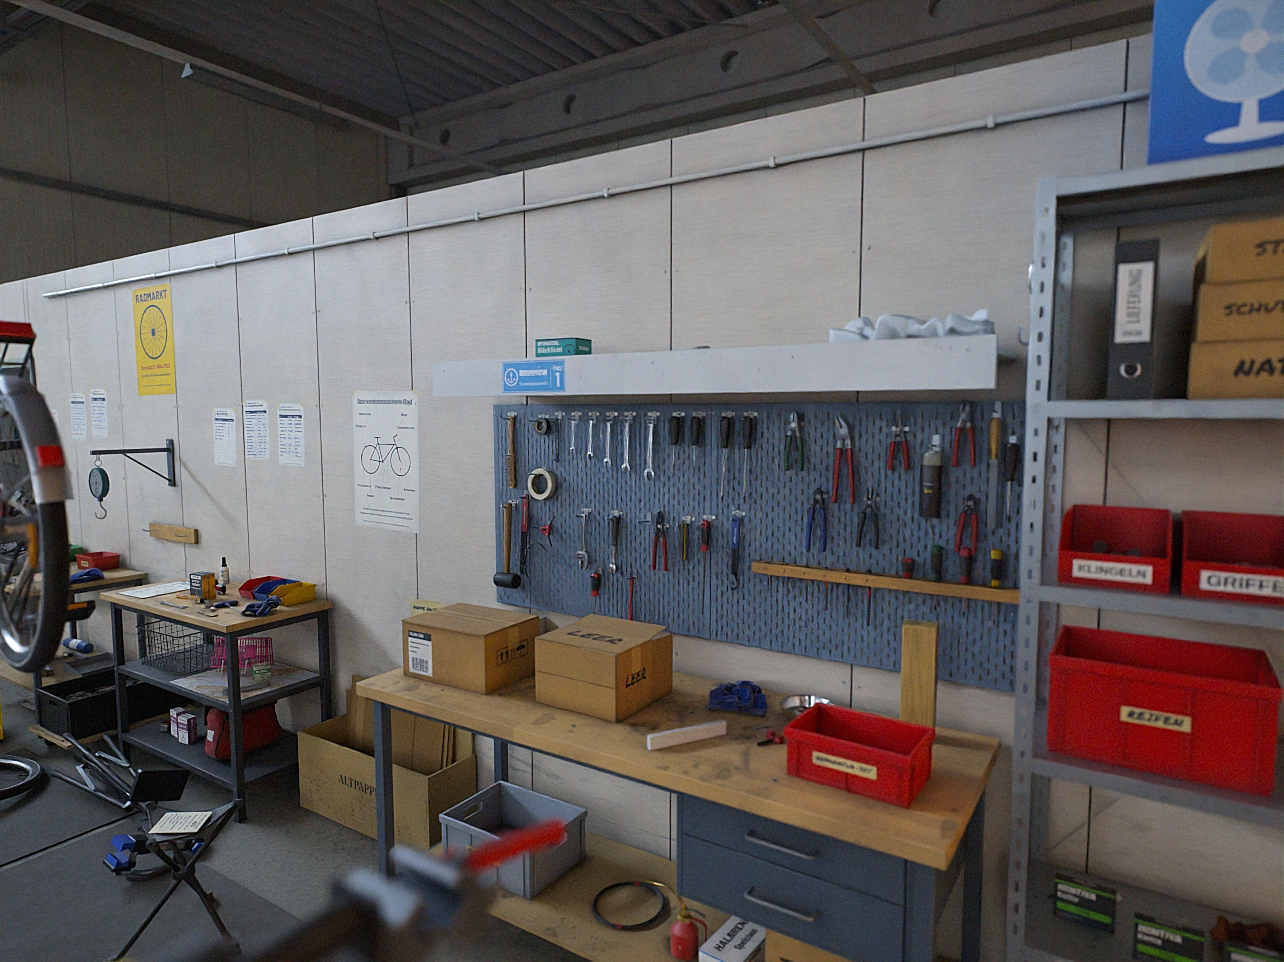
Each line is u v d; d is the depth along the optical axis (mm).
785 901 1824
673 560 2637
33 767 3773
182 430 4296
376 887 678
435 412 3222
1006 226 2033
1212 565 1550
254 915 2725
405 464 3342
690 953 2206
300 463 3735
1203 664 1819
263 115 10189
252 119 10070
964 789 1830
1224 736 1572
